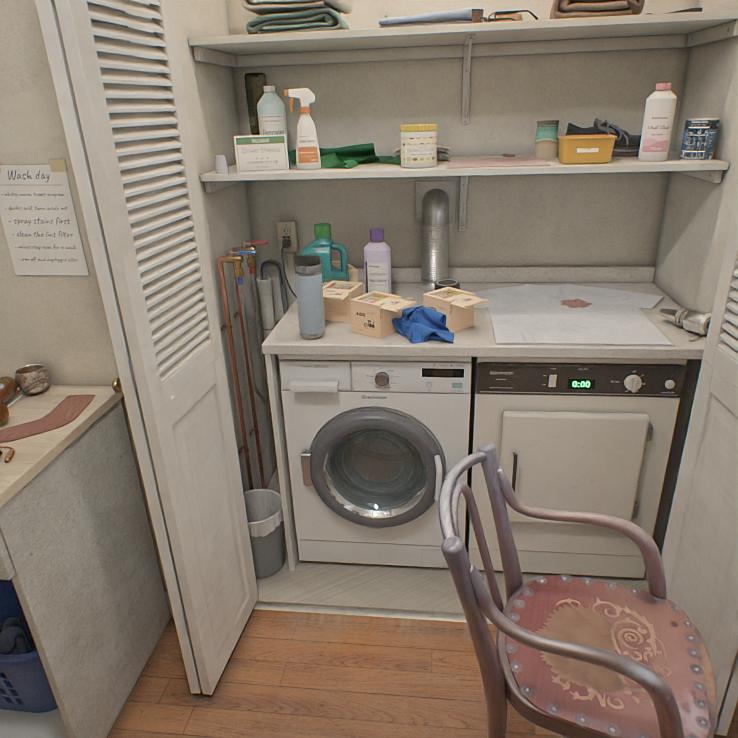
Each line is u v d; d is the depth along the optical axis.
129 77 1.197
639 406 1.790
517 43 1.993
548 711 1.166
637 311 1.954
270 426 2.681
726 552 1.423
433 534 2.068
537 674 1.242
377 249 2.057
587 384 1.772
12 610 1.895
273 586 2.098
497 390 1.813
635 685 1.212
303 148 1.854
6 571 1.229
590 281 2.290
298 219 2.336
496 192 2.214
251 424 2.411
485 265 2.329
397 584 2.088
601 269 2.267
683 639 1.310
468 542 2.112
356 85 2.119
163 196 1.333
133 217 1.227
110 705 1.624
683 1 1.914
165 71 1.316
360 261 2.377
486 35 1.776
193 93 1.804
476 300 1.809
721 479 1.437
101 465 1.563
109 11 1.143
